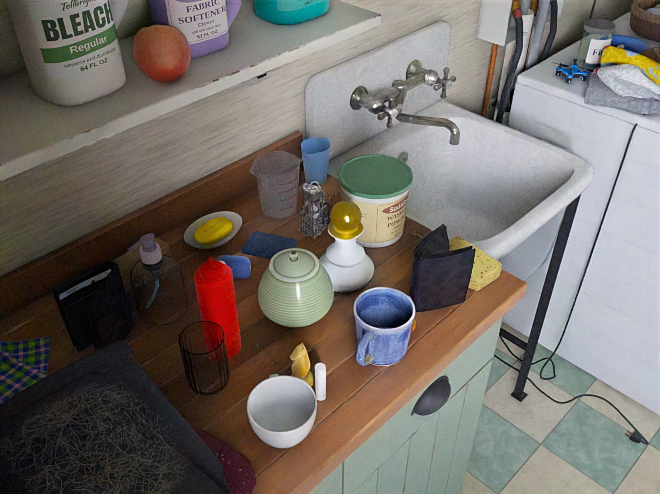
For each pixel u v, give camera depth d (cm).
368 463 108.2
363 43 148.7
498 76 201.1
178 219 129.4
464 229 179.7
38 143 80.2
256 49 101.7
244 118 132.8
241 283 117.4
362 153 157.8
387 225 121.6
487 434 199.8
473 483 187.3
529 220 137.2
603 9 234.3
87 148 110.1
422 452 126.3
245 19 111.4
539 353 224.6
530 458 193.4
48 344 106.1
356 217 108.3
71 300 100.5
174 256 123.2
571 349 215.7
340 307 112.7
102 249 119.3
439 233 108.6
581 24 226.8
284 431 85.7
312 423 88.5
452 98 187.4
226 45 101.8
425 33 159.5
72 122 84.2
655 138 163.4
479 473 189.7
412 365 102.8
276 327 109.1
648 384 199.9
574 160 155.1
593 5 208.9
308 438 92.6
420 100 171.1
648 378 198.9
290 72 136.2
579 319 207.4
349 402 97.4
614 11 242.1
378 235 122.8
